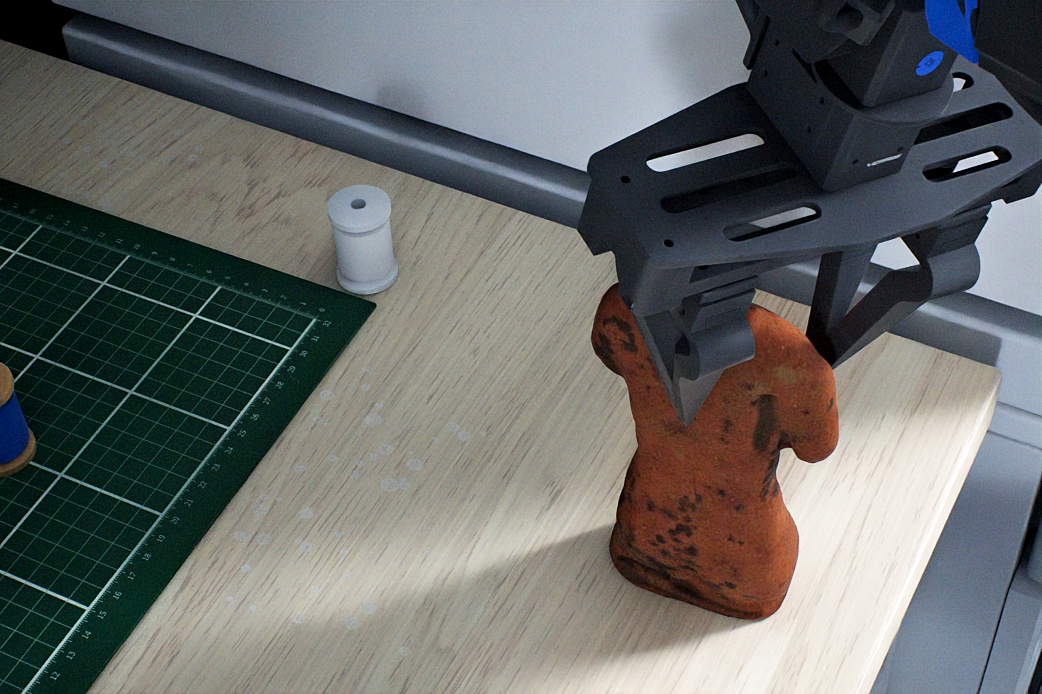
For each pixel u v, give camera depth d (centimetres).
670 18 72.7
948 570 88.1
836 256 57.7
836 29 40.8
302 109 88.3
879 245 75.6
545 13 75.9
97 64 93.9
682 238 47.6
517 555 68.3
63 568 68.3
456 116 83.1
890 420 72.3
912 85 47.0
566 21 75.6
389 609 66.7
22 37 97.0
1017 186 53.4
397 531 69.3
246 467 71.5
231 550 68.9
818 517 69.0
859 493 69.8
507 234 80.9
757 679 64.0
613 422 72.8
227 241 81.3
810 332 59.8
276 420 73.2
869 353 75.0
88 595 67.3
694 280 48.7
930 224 49.6
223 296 78.4
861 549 67.9
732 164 49.6
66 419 73.6
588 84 77.5
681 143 49.8
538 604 66.6
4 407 69.4
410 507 70.1
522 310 77.5
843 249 48.6
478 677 64.5
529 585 67.3
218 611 66.9
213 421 73.3
